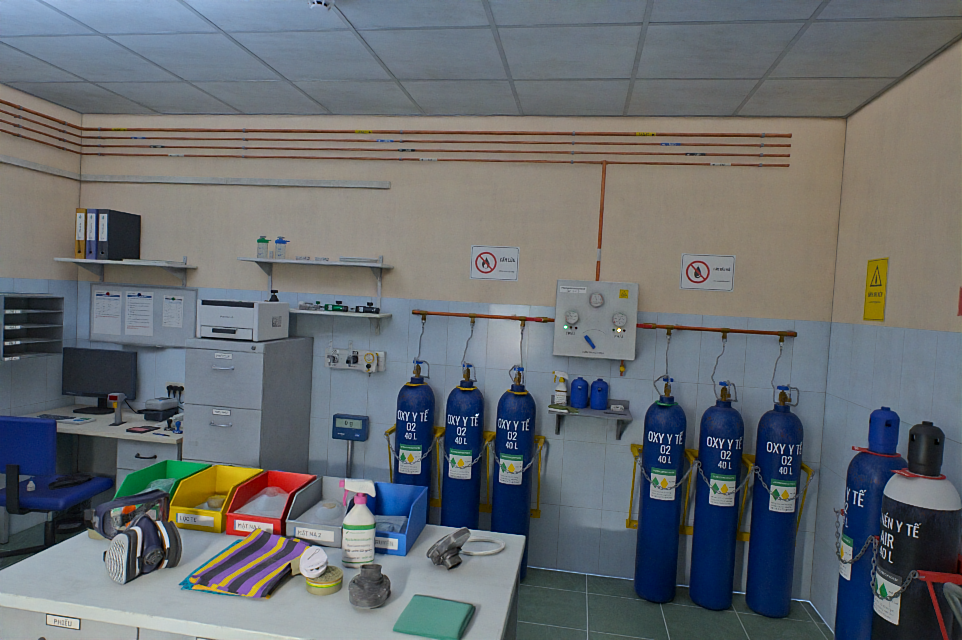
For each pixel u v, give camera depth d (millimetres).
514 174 3675
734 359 3503
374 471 3880
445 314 3683
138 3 2432
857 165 3198
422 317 3707
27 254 3797
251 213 3961
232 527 1791
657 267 3557
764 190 3448
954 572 2064
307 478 2004
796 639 3067
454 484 3518
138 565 1479
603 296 3464
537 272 3672
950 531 2043
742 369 3497
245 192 3963
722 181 3483
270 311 3450
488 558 1727
